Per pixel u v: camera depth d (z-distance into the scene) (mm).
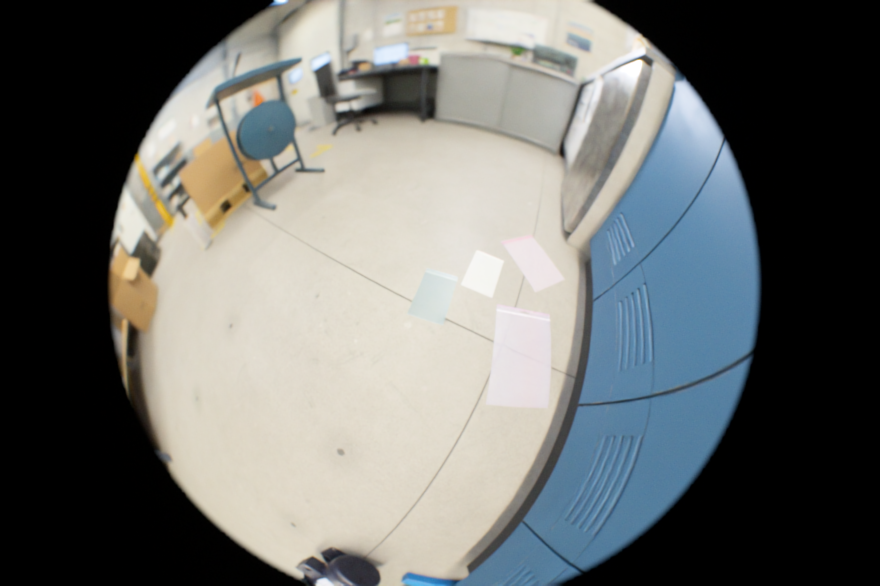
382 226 687
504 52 949
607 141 356
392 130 1461
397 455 322
